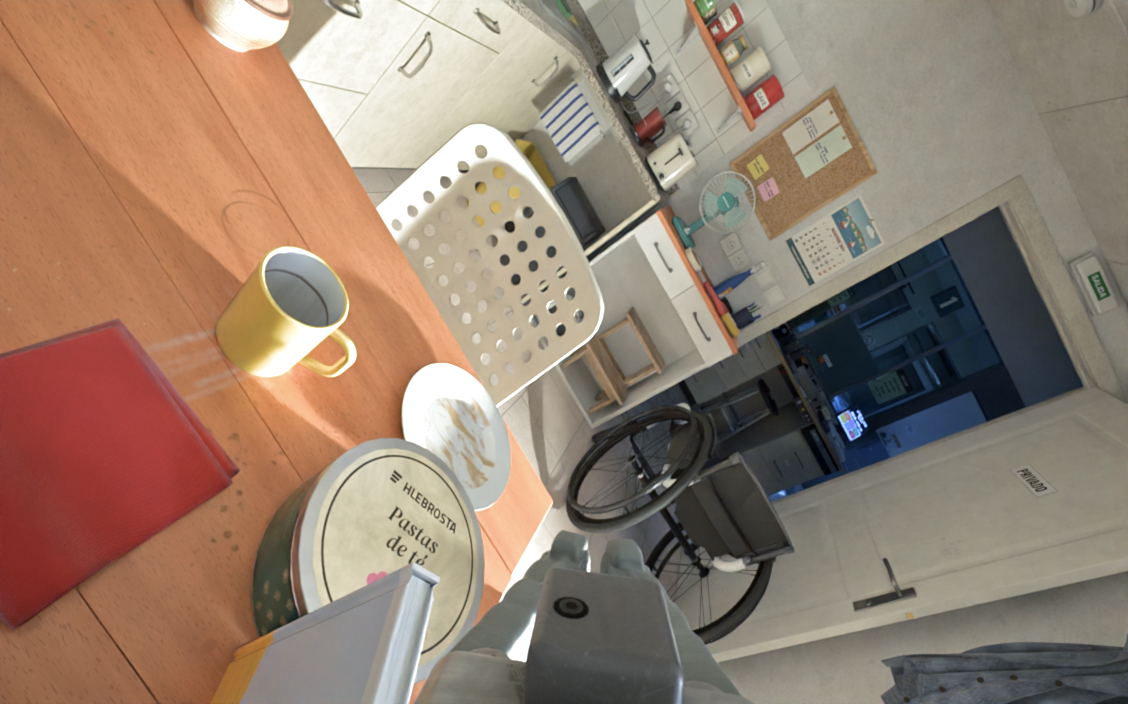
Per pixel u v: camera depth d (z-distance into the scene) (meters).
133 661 0.308
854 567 1.973
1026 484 1.819
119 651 0.305
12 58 0.400
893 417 4.217
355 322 0.581
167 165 0.471
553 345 1.022
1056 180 1.887
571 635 0.096
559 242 1.030
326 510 0.371
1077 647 1.340
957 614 1.746
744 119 2.140
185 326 0.421
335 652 0.255
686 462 1.831
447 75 1.588
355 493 0.397
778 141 2.164
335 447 0.488
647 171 2.058
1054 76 1.668
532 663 0.092
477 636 0.153
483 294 1.078
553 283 1.037
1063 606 1.567
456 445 0.623
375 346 0.590
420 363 0.642
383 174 2.021
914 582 1.752
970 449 2.152
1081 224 1.900
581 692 0.091
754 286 2.387
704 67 2.183
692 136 2.283
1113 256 1.845
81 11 0.467
